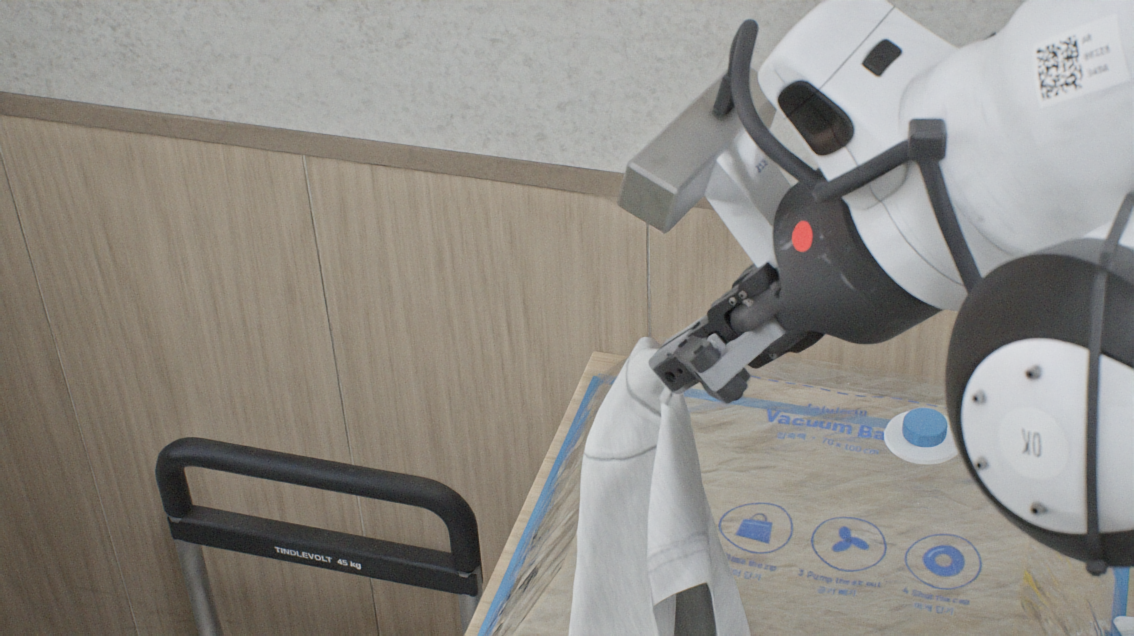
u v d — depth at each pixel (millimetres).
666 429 837
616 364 1519
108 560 1919
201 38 1452
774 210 733
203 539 1628
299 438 1715
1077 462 522
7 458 1859
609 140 1403
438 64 1403
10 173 1603
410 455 1686
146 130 1521
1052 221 622
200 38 1452
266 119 1485
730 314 767
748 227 736
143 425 1766
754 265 780
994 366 535
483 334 1565
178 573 1899
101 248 1630
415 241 1520
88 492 1856
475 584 1565
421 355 1601
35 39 1501
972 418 546
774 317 724
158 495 1827
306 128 1480
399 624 1849
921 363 1451
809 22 665
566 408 1592
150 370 1713
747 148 734
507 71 1389
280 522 1612
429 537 1751
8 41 1511
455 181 1468
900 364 1457
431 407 1639
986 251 638
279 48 1436
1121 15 565
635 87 1366
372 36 1404
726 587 920
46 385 1769
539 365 1569
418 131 1449
